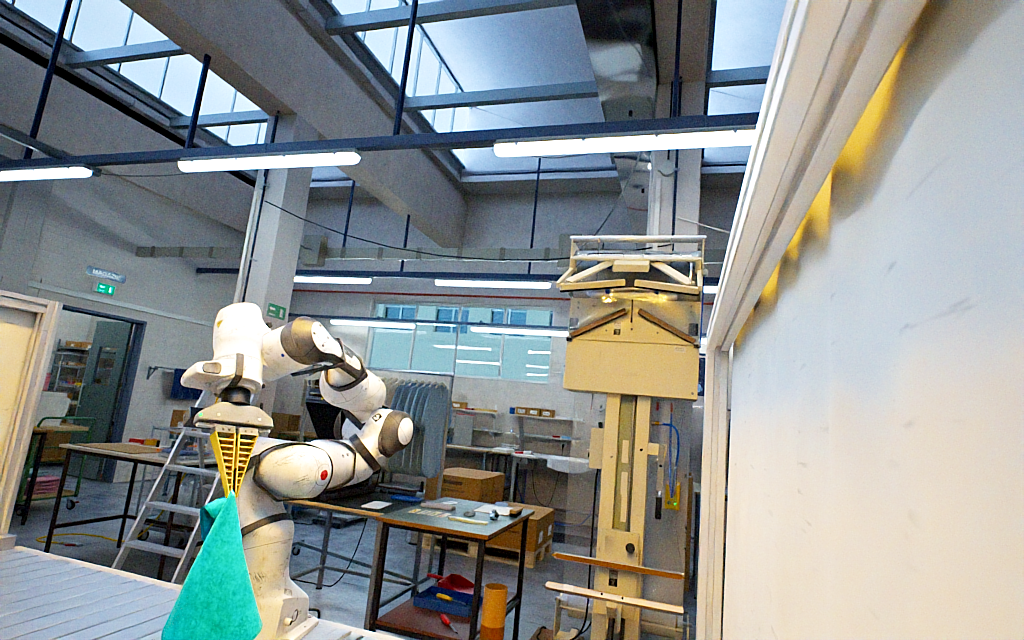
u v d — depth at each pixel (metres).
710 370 1.057
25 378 1.595
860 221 0.305
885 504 0.248
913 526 0.205
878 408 0.264
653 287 2.798
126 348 7.707
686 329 3.007
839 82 0.254
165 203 8.000
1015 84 0.156
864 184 0.301
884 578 0.246
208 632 0.869
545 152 3.367
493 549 5.750
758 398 0.660
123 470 7.561
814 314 0.401
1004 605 0.150
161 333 8.024
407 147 3.692
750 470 0.688
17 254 6.185
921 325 0.205
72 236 6.813
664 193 4.024
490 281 7.065
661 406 3.744
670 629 3.027
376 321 9.112
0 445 1.560
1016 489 0.147
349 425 1.425
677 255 3.071
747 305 0.676
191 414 0.992
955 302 0.182
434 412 4.487
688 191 3.976
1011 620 0.147
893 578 0.231
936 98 0.203
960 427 0.175
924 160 0.210
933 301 0.196
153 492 3.478
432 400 4.447
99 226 7.120
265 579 1.077
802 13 0.212
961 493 0.173
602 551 2.927
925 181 0.208
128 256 7.504
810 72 0.240
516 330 8.370
